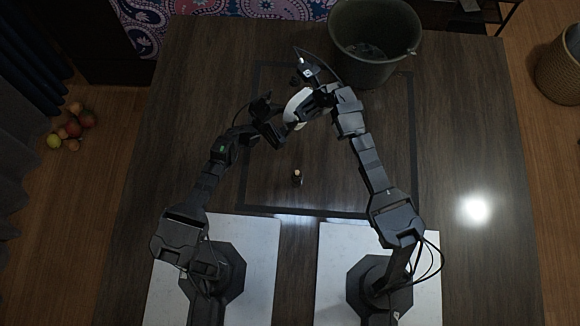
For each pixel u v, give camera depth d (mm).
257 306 1141
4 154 1907
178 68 1502
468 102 1424
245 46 1538
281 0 1590
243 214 1268
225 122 1404
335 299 1146
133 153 1360
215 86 1465
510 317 1124
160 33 1832
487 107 1414
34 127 2139
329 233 1225
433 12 1616
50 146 2161
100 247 1975
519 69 2382
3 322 1822
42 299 1870
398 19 1358
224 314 1125
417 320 1117
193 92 1457
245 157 1348
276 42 1544
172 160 1348
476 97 1432
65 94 2328
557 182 2077
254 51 1528
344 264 1186
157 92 1460
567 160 2129
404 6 1314
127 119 2275
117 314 1147
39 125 2153
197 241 786
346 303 1141
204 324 1073
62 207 2064
